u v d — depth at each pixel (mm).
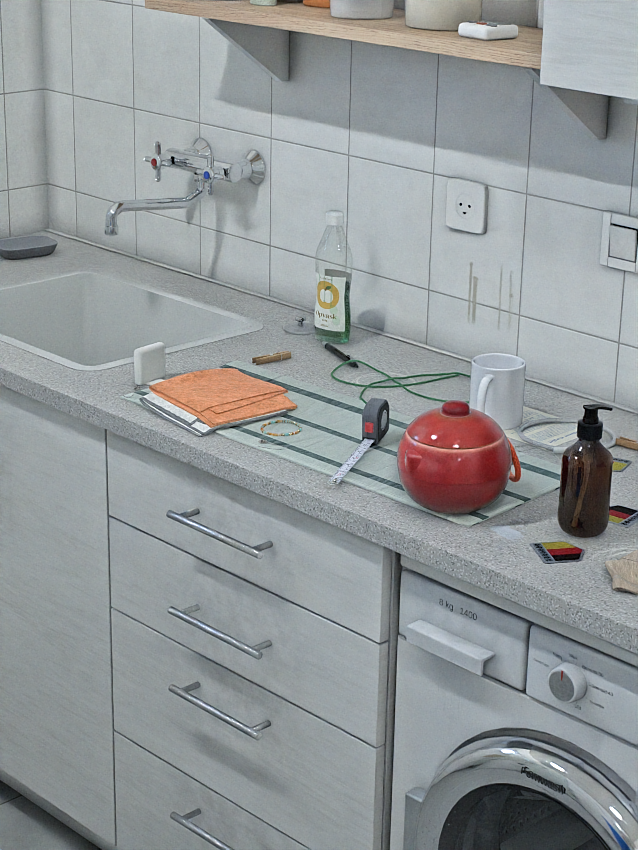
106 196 3569
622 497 2371
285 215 3191
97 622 2846
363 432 2523
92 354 3458
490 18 2743
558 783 2133
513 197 2791
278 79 3085
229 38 2985
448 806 2293
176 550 2642
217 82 3243
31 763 3105
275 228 3219
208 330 3191
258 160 3197
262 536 2484
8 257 3492
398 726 2394
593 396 2758
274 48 3056
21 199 3673
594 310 2724
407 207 2965
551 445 2536
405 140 2933
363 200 3037
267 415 2625
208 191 3159
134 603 2756
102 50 3471
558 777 2133
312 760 2517
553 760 2148
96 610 2840
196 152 3295
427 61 2858
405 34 2577
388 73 2927
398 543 2252
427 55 2855
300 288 3206
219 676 2635
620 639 2016
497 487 2270
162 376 2804
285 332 3065
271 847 2638
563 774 2131
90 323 3441
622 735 2096
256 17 2799
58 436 2805
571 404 2731
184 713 2725
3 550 3009
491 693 2248
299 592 2452
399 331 3046
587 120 2587
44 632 2973
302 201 3150
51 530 2884
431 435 2251
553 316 2787
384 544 2272
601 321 2719
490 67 2765
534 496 2361
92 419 2690
